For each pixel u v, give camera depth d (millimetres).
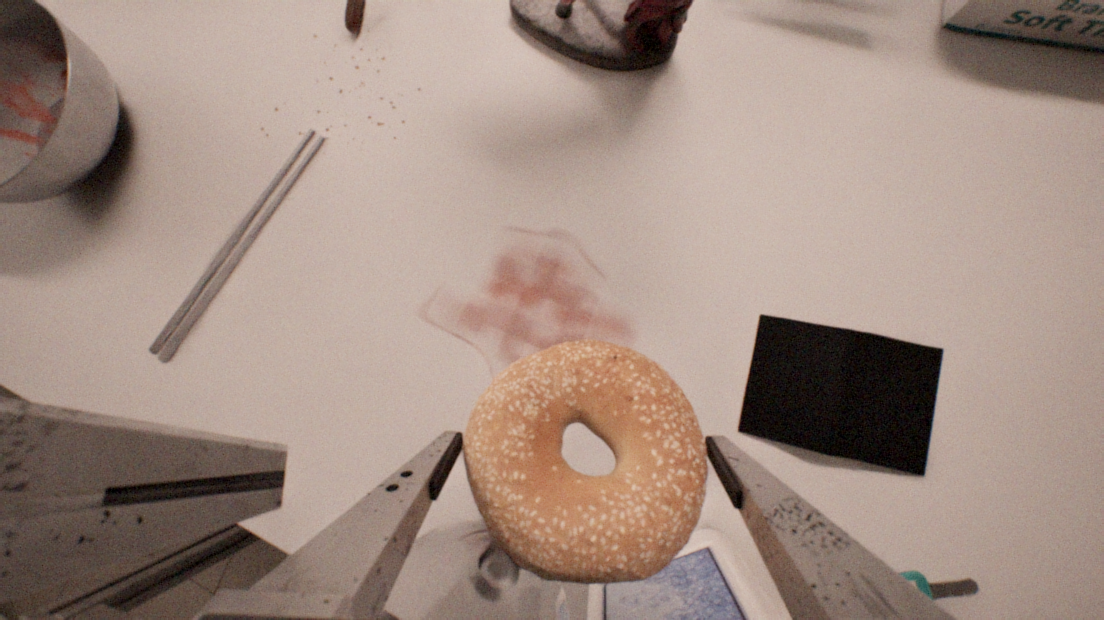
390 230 357
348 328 352
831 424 286
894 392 289
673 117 337
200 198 384
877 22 325
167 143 395
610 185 337
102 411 373
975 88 311
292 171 375
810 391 294
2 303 399
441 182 356
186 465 96
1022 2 282
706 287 320
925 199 307
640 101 342
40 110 406
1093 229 291
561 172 344
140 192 393
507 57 361
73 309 388
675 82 340
